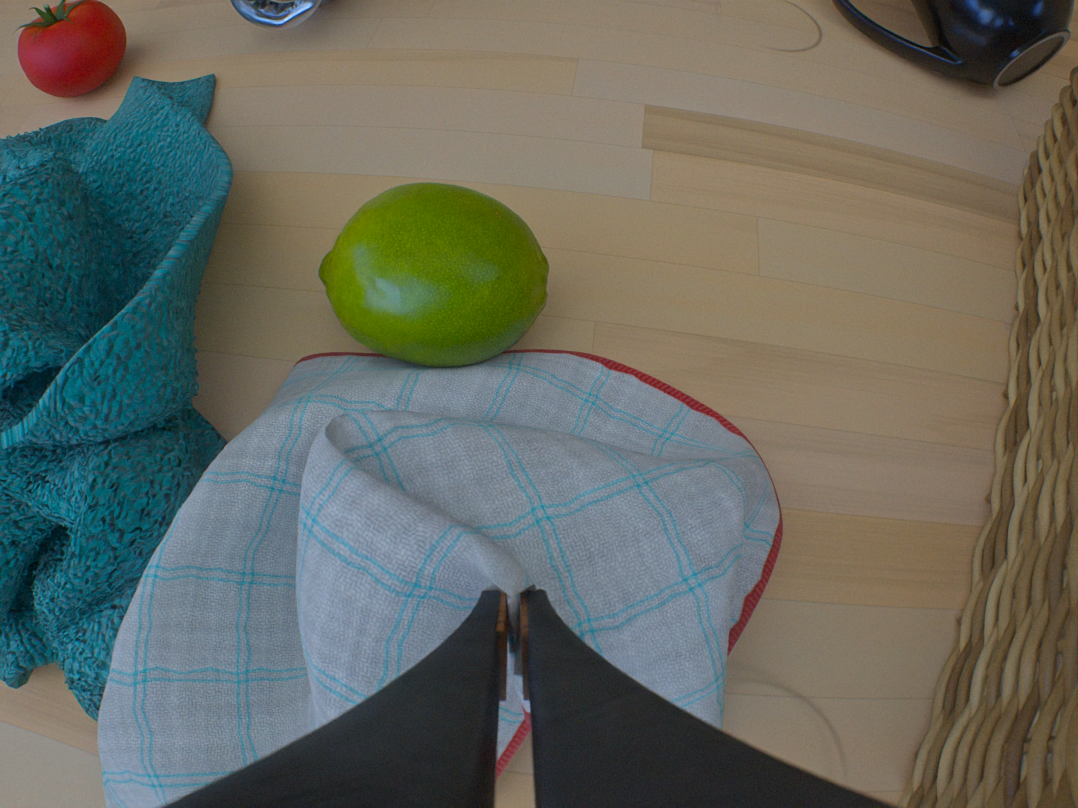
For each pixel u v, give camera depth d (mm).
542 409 213
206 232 196
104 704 139
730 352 232
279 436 178
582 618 148
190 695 146
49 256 164
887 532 205
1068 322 172
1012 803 107
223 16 327
